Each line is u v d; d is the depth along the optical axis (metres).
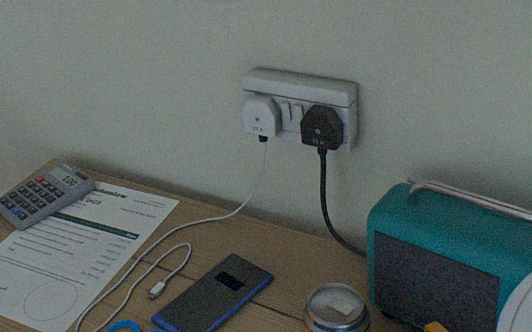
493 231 0.667
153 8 0.953
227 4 0.876
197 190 1.082
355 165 0.879
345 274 0.857
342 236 0.950
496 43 0.702
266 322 0.805
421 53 0.755
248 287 0.848
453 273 0.670
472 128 0.762
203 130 1.010
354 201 0.908
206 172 1.049
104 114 1.127
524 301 0.359
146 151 1.109
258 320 0.810
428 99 0.776
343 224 0.938
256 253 0.916
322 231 0.967
